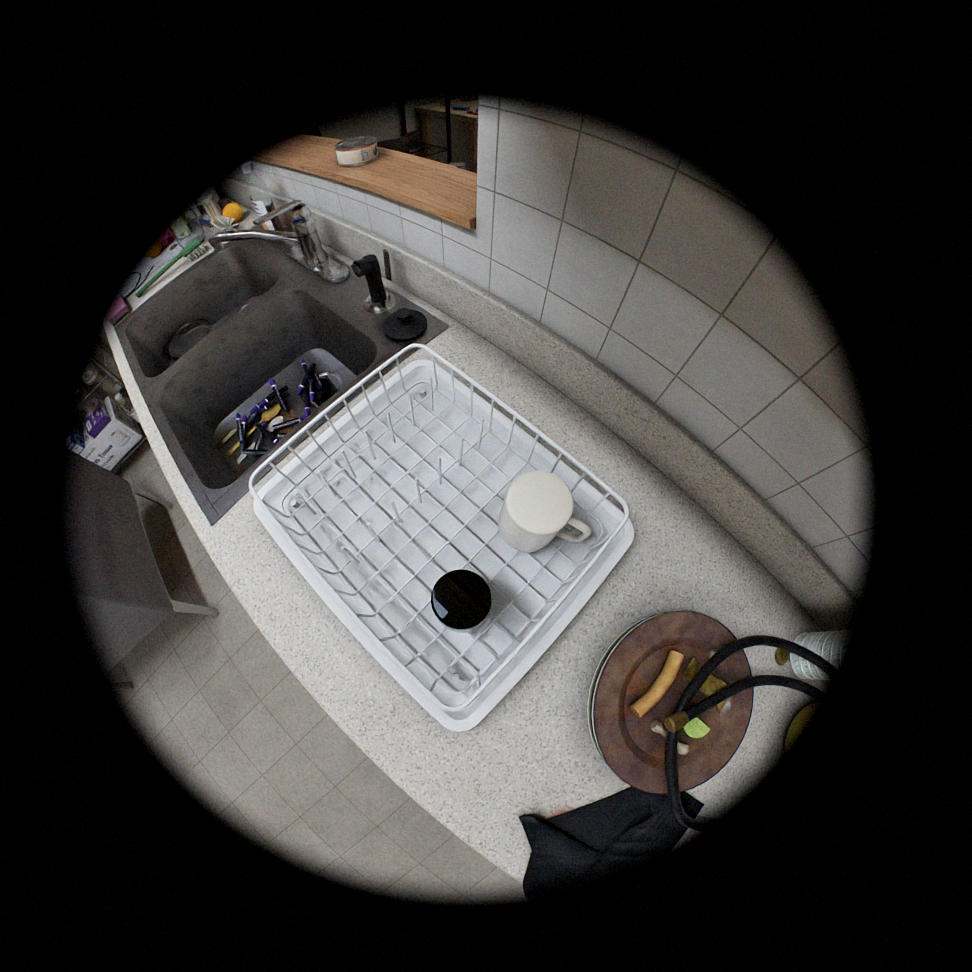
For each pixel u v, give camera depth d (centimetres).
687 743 36.5
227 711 116.0
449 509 50.6
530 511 38.3
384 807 106.0
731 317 28.9
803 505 36.0
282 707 118.2
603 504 49.1
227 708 116.4
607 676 39.0
